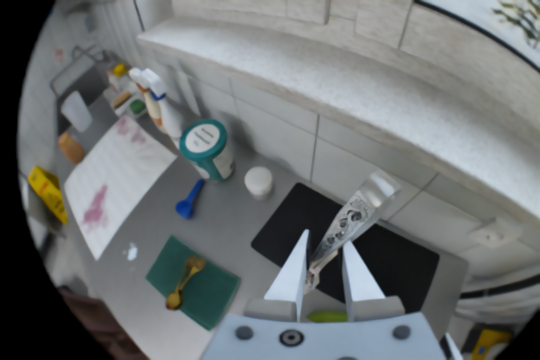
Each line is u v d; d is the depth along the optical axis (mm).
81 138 543
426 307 303
